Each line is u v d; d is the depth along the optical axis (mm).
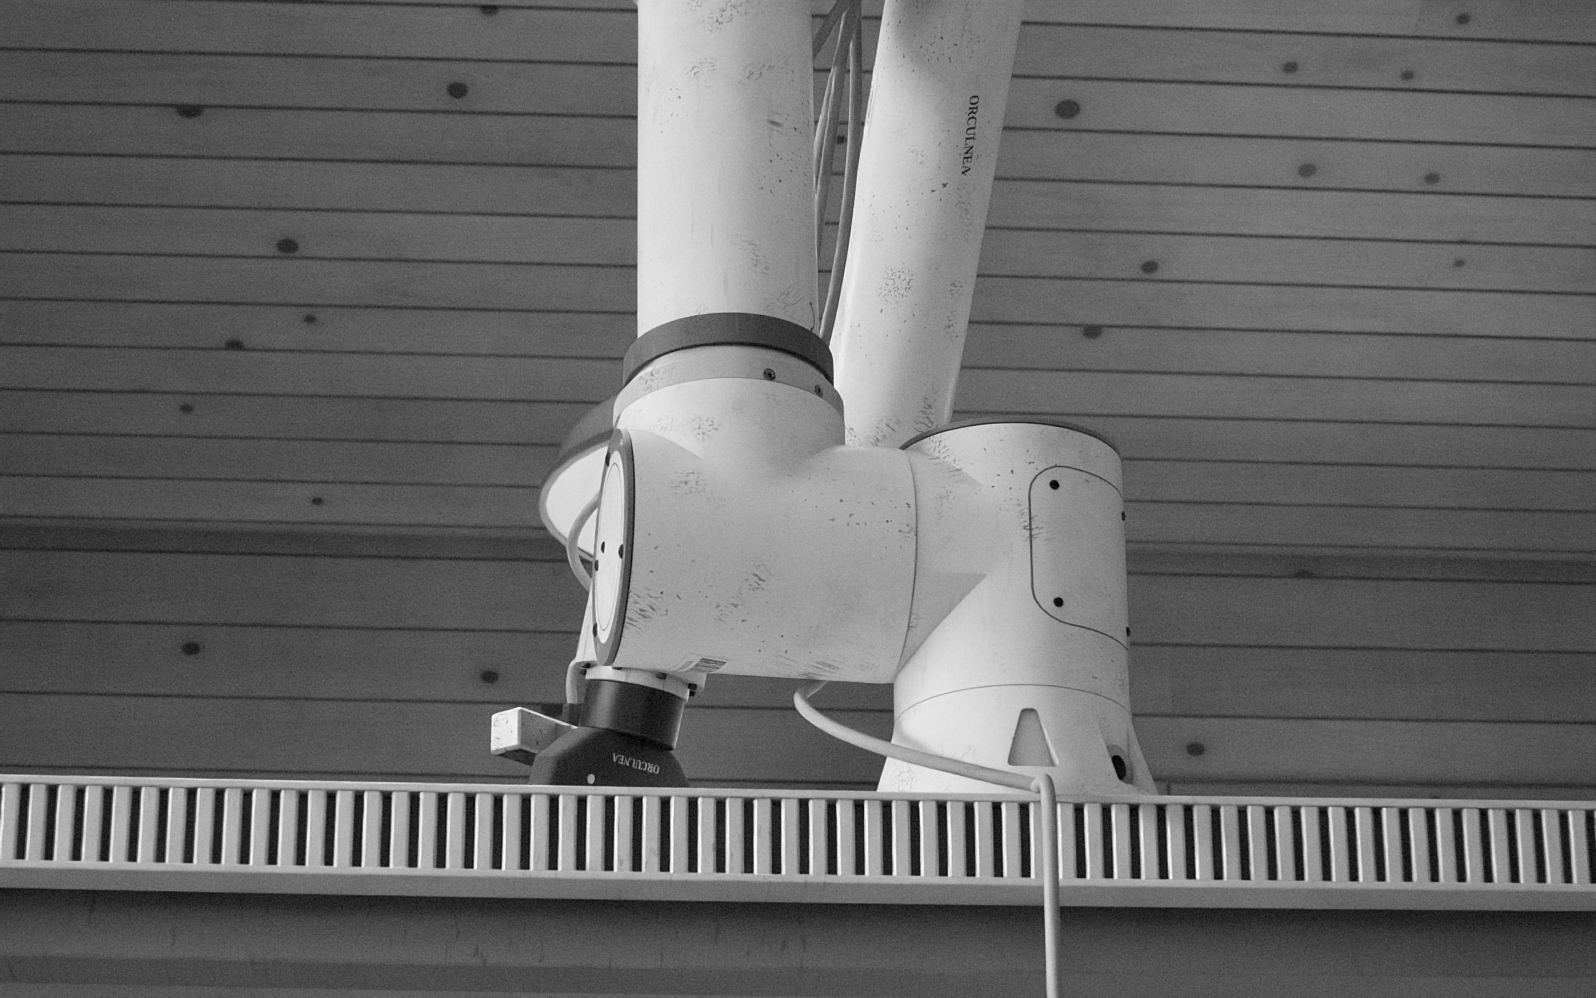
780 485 1898
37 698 5580
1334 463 5639
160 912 1790
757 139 1997
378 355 5402
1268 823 1803
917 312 2229
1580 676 5758
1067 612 1901
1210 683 5713
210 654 5624
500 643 5662
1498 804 1809
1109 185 5167
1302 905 1810
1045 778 1767
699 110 2003
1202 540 5770
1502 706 5731
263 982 1817
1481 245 5274
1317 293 5344
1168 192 5180
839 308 2257
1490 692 5738
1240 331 5404
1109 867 1789
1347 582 5791
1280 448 5606
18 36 4903
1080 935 1815
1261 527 5748
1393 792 5650
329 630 5651
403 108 5024
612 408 3682
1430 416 5556
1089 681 1893
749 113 2002
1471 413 5553
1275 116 5071
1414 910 1830
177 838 1763
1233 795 5631
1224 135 5100
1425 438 5595
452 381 5449
